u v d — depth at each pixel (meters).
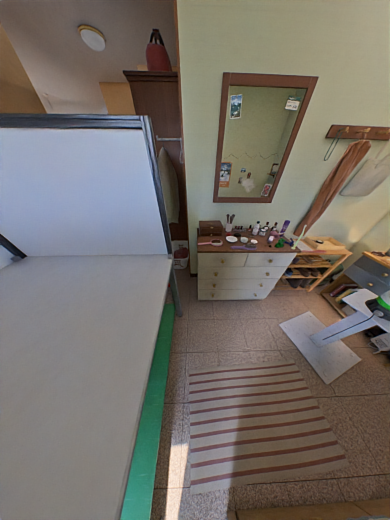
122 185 0.554
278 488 0.638
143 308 0.519
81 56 1.723
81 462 0.246
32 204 0.589
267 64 0.671
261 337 1.221
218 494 0.625
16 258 0.744
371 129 0.836
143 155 0.488
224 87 0.708
